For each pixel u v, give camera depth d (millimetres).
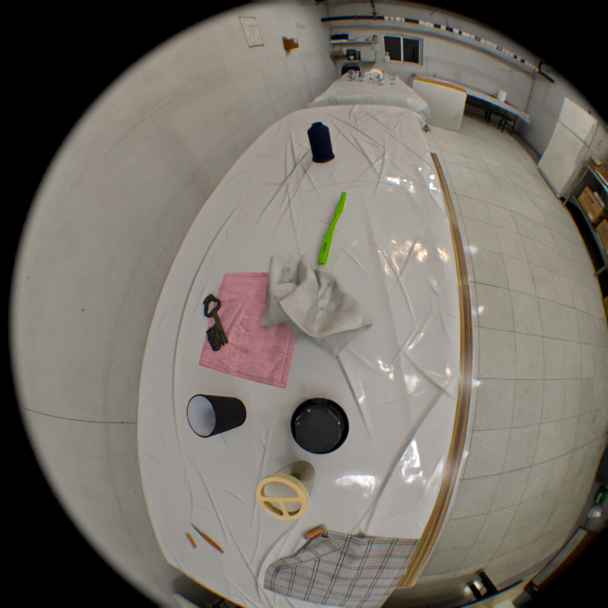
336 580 211
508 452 832
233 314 426
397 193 485
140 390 388
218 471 329
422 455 304
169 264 747
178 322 443
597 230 834
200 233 526
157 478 319
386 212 466
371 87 1007
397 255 427
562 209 1316
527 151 1772
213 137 705
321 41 939
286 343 395
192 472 329
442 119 1737
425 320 377
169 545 227
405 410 337
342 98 886
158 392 393
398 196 481
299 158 588
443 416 316
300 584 214
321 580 215
